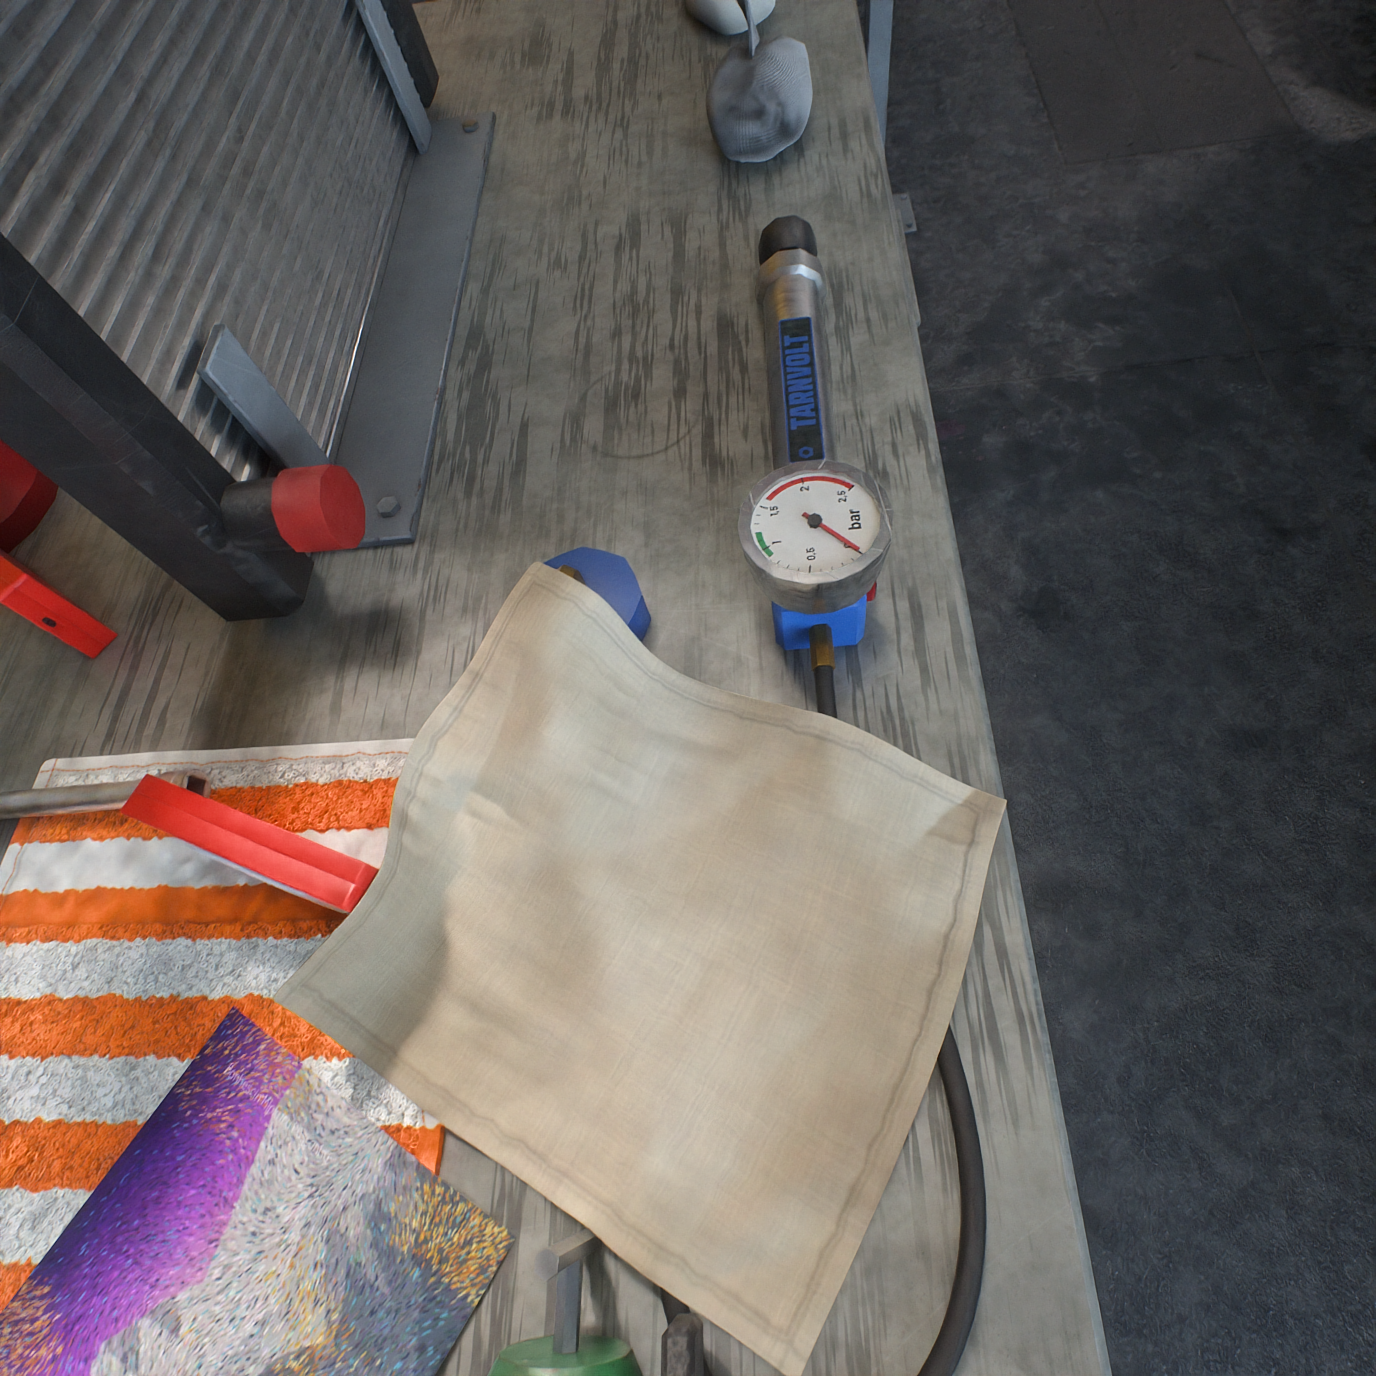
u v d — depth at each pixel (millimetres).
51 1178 310
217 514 352
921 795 329
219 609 401
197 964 341
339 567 436
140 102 340
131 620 439
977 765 338
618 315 498
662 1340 237
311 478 348
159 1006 335
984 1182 269
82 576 459
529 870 330
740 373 461
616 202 550
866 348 456
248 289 402
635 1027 302
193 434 358
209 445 367
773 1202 277
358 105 526
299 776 376
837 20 617
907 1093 285
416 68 601
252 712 401
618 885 321
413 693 393
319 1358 272
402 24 578
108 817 379
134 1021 334
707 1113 290
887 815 323
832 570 312
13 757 408
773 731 350
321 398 454
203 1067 321
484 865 340
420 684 395
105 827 377
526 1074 306
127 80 334
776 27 624
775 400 407
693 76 609
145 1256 293
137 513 336
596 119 600
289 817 366
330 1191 294
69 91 306
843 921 312
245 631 425
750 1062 298
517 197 569
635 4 671
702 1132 287
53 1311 289
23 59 286
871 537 319
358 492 377
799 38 613
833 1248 269
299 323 438
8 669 435
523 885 331
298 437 415
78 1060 329
